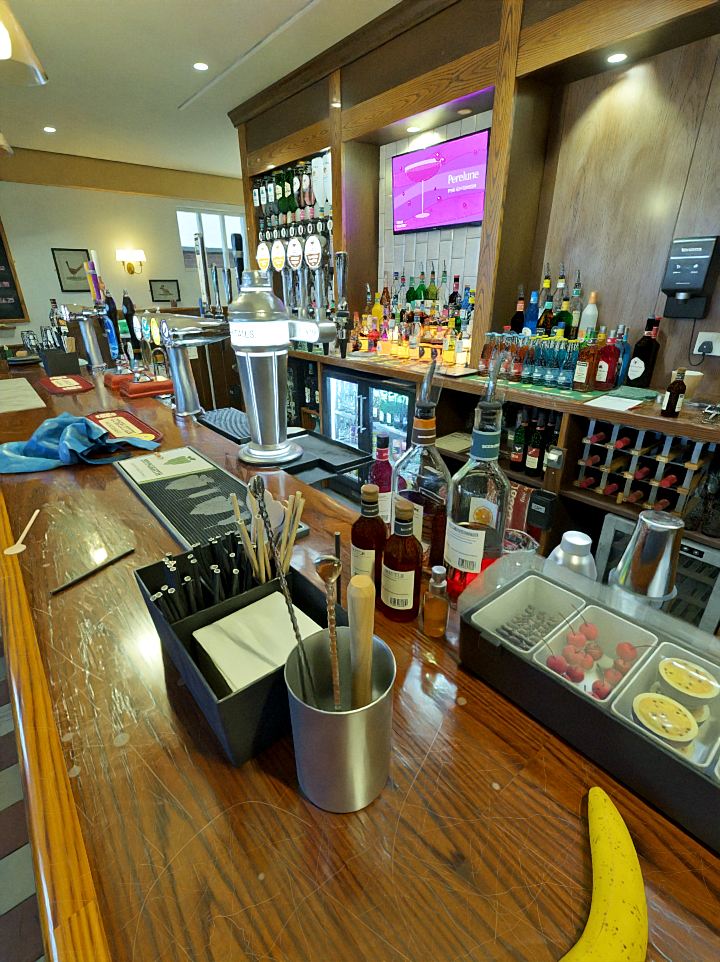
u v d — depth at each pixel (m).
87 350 2.441
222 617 0.511
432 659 0.555
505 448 2.487
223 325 1.395
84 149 4.463
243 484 1.015
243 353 1.067
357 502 3.283
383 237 3.122
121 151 4.538
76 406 1.740
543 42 1.796
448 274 2.792
